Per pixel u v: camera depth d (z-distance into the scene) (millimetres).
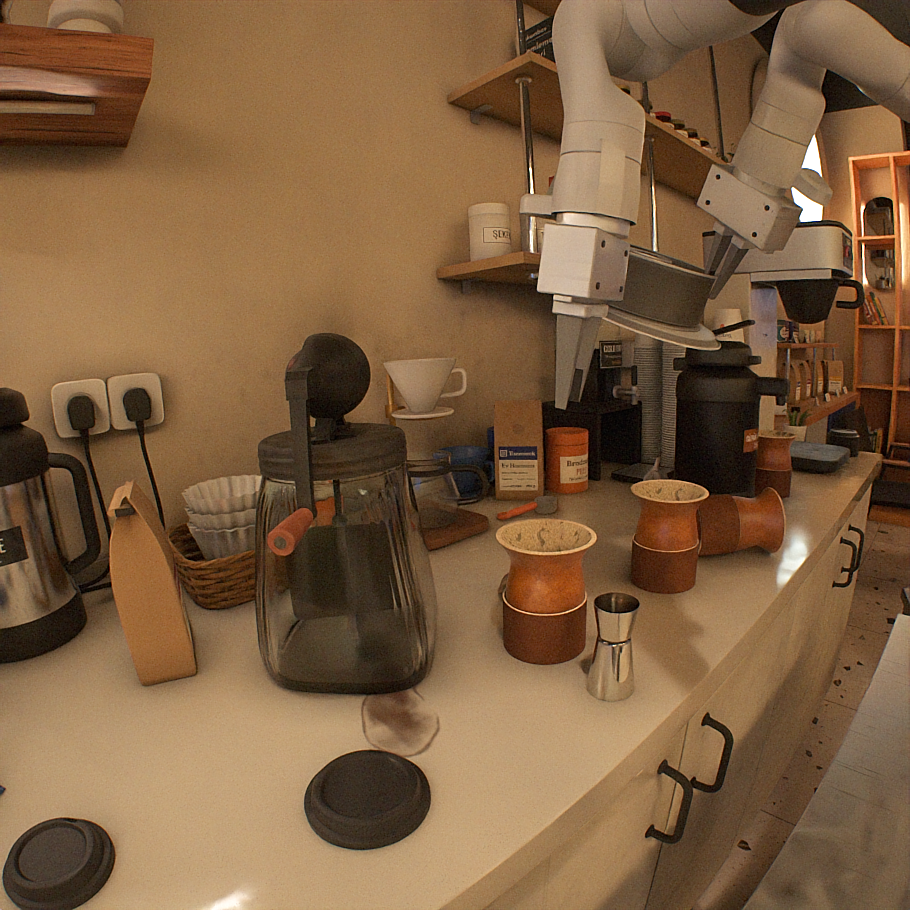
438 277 1076
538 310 1298
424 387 822
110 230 667
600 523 905
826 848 375
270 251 844
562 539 553
